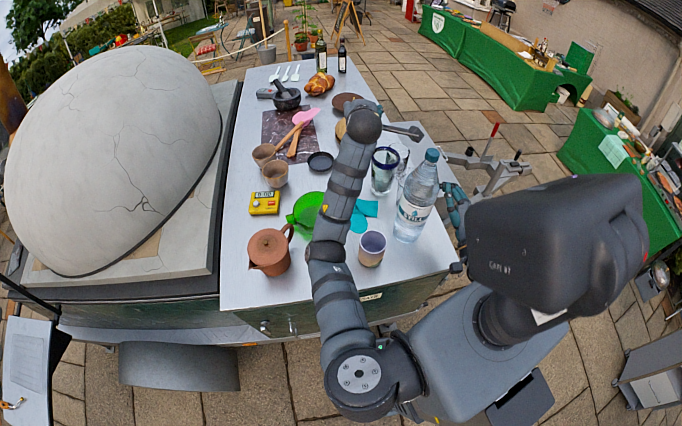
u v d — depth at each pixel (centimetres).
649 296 128.7
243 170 95.4
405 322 155.7
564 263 10.7
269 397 126.4
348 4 368.8
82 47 684.3
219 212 90.0
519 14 448.9
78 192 51.5
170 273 70.8
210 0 808.2
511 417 23.5
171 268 70.9
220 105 126.6
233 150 102.7
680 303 118.2
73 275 63.7
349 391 25.7
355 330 33.5
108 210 60.2
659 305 127.9
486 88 352.4
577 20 298.1
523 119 304.3
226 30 584.3
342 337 32.5
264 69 152.3
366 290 70.0
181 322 94.3
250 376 133.5
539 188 17.6
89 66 57.7
